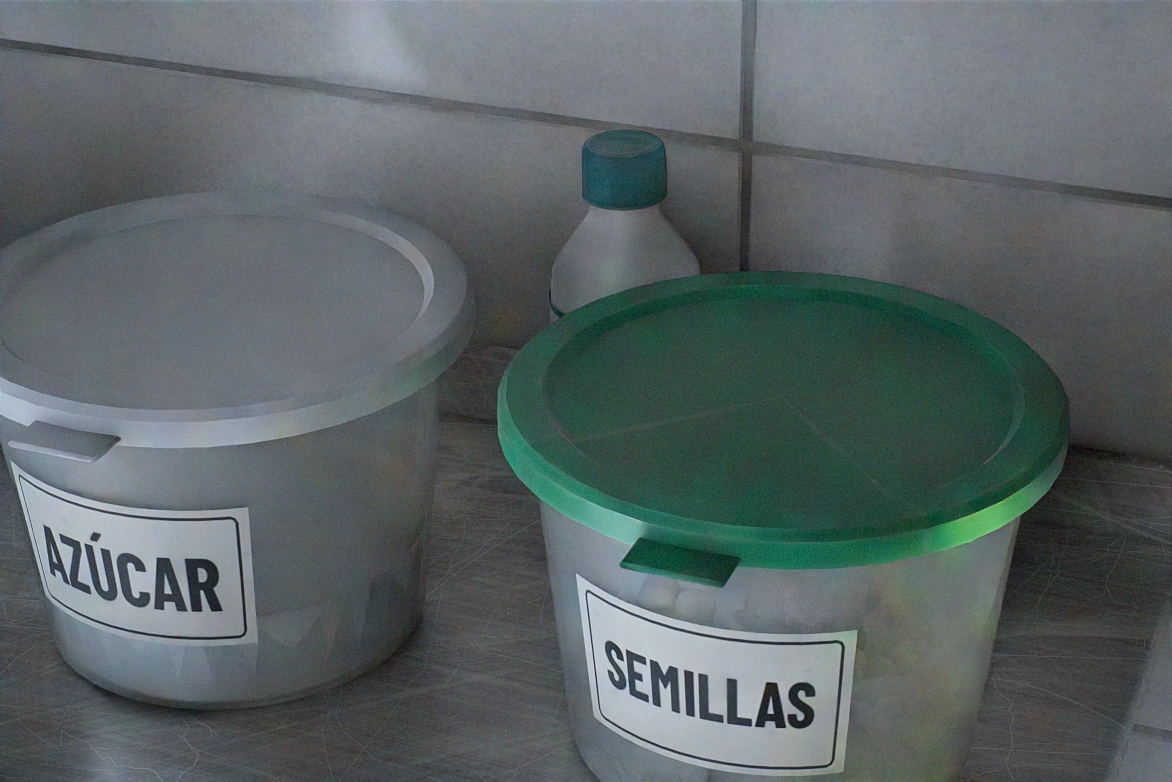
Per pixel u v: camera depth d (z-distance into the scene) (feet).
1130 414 2.694
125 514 2.324
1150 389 2.672
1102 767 2.367
